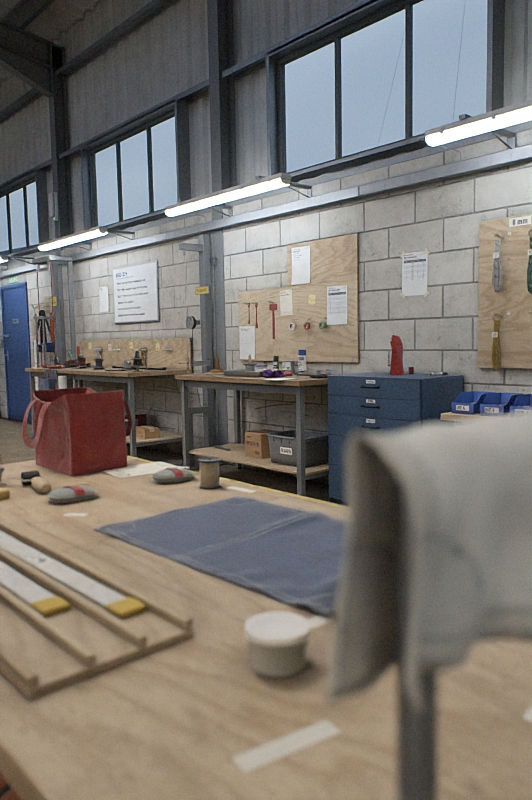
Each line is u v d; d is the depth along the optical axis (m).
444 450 0.334
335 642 0.344
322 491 5.107
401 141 4.702
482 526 0.341
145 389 7.299
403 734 0.355
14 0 7.841
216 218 6.130
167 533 1.322
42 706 0.702
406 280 4.605
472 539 0.337
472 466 0.337
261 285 5.737
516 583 0.373
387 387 4.185
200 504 1.555
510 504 0.361
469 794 0.555
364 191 4.726
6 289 10.048
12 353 10.079
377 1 4.654
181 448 6.855
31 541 1.214
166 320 6.877
